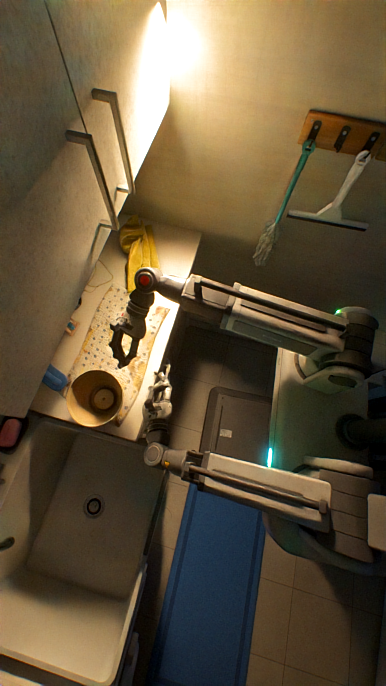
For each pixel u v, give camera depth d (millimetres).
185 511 1564
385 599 1435
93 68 370
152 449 709
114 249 1053
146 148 612
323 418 684
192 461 644
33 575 990
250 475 565
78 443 1170
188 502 1580
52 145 333
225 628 1394
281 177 801
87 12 333
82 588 996
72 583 1004
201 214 1010
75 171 388
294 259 1094
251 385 1827
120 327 699
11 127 273
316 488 503
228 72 613
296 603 1438
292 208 885
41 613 837
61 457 1100
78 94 354
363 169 722
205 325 1892
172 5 541
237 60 590
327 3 488
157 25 516
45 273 381
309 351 608
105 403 833
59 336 458
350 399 701
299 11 505
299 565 1495
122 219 1103
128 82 466
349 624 1413
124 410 846
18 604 846
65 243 408
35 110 295
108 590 1002
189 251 1056
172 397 1790
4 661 727
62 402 854
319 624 1411
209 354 1895
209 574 1470
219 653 1361
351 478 478
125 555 1039
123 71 443
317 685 1332
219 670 1340
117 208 547
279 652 1371
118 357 731
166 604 1420
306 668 1352
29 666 733
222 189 890
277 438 676
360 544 441
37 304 381
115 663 695
